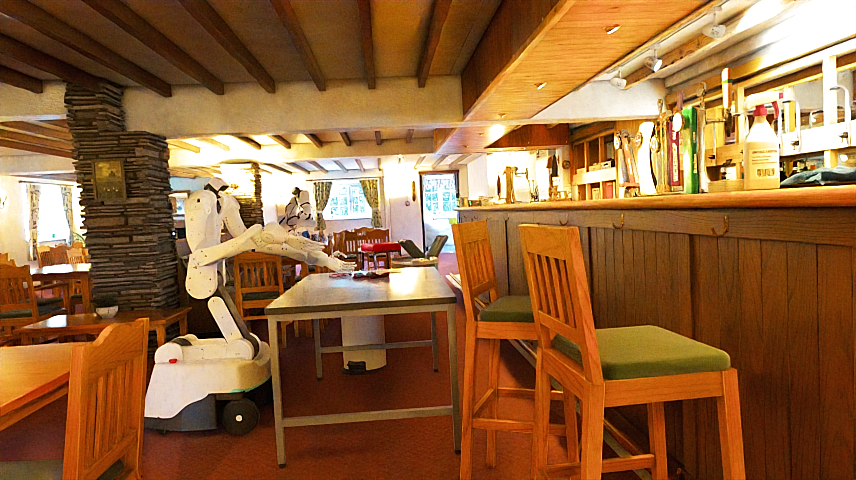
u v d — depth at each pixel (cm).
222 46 371.1
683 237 203.4
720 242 183.5
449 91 531.1
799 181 156.6
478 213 645.3
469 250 218.6
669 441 225.7
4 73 426.0
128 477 162.9
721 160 468.4
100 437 146.1
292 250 333.6
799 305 149.7
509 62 330.7
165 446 293.1
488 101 439.5
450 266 1122.4
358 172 1460.5
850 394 134.6
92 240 478.0
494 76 379.4
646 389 133.6
